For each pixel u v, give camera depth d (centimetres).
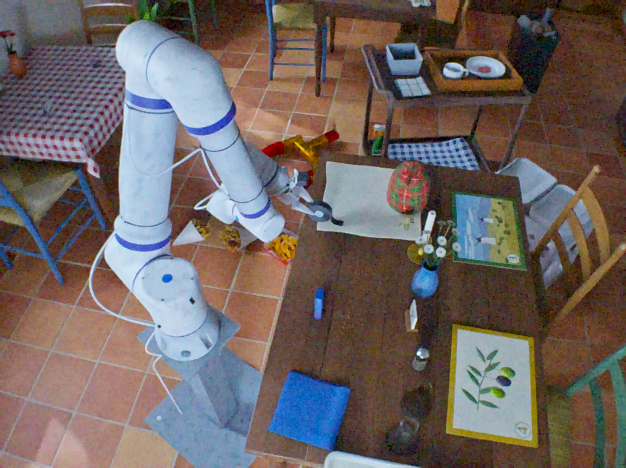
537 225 222.8
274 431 124.2
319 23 306.7
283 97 351.8
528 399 129.3
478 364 136.4
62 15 286.5
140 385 209.8
